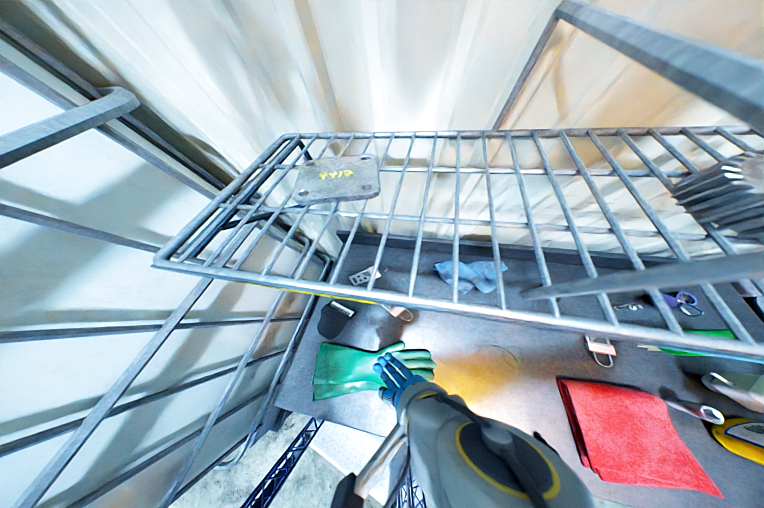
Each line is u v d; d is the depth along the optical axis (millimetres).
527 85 171
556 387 342
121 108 196
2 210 152
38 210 178
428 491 109
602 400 313
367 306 460
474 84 187
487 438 91
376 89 202
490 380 356
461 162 279
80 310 212
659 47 56
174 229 282
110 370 245
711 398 315
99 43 191
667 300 390
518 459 84
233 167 376
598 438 288
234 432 487
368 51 173
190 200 295
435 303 105
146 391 286
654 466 268
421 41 163
